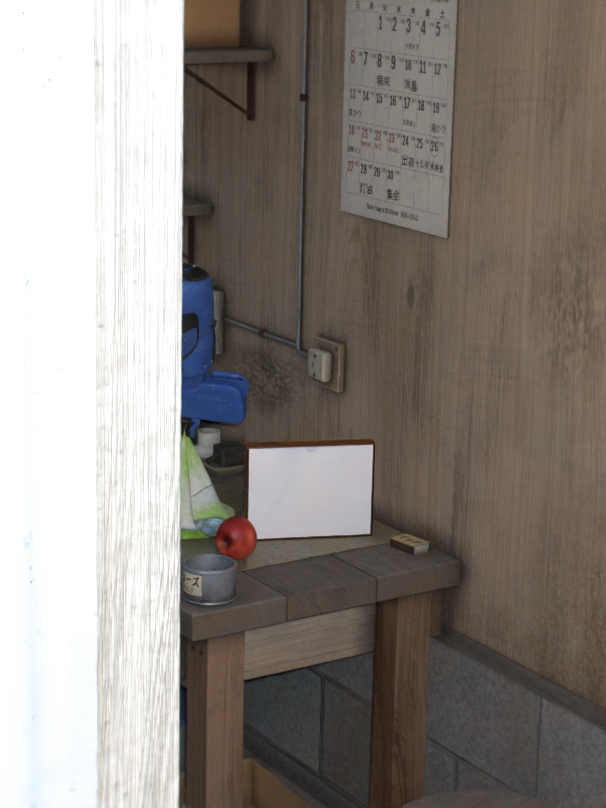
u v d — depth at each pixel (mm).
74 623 696
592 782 2924
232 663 2959
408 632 3134
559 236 2838
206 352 3097
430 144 3070
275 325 3536
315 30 3314
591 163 2760
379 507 3323
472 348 3046
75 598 693
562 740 2973
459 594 3155
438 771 3265
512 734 3078
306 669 3587
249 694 3779
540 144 2849
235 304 3647
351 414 3361
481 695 3136
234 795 3018
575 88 2770
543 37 2815
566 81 2784
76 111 650
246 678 3077
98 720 715
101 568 701
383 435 3286
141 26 661
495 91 2922
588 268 2792
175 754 737
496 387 3007
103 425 688
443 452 3145
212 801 2998
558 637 2952
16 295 653
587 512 2859
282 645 3101
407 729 3180
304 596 2975
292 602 2965
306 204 3401
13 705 687
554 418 2897
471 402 3065
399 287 3195
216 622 2894
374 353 3279
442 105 3032
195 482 3236
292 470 3175
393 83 3134
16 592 678
